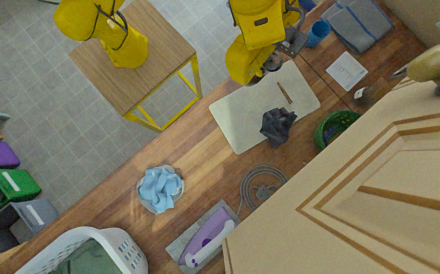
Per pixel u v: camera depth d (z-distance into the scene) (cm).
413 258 10.0
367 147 21.1
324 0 102.2
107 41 80.2
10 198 150.1
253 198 92.6
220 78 192.4
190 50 101.5
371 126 24.3
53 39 197.2
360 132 25.1
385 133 21.1
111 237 75.8
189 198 92.7
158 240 90.9
